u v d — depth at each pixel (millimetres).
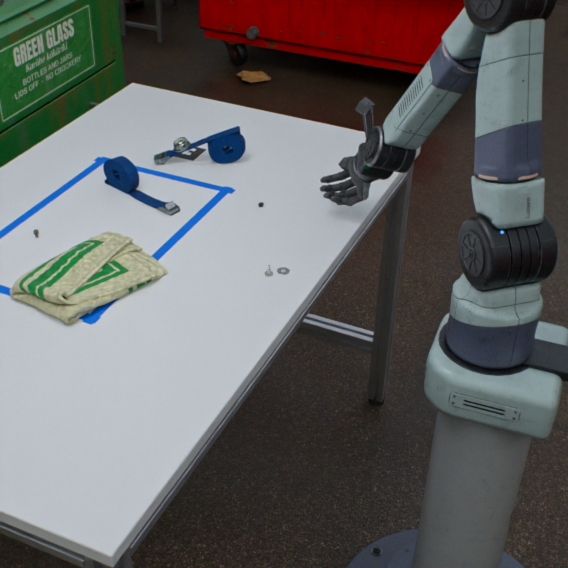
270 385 2611
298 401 2558
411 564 1938
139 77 4457
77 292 1568
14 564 2081
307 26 4326
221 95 4302
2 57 2276
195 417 1350
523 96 1302
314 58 4724
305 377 2644
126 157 2032
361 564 2049
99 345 1483
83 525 1179
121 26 4899
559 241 3297
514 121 1305
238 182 1949
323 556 2121
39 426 1326
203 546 2136
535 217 1361
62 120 2575
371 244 3248
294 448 2407
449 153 3859
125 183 1881
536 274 1388
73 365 1440
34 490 1226
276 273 1668
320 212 1853
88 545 1153
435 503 1678
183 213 1837
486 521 1644
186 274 1658
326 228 1802
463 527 1657
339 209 1865
